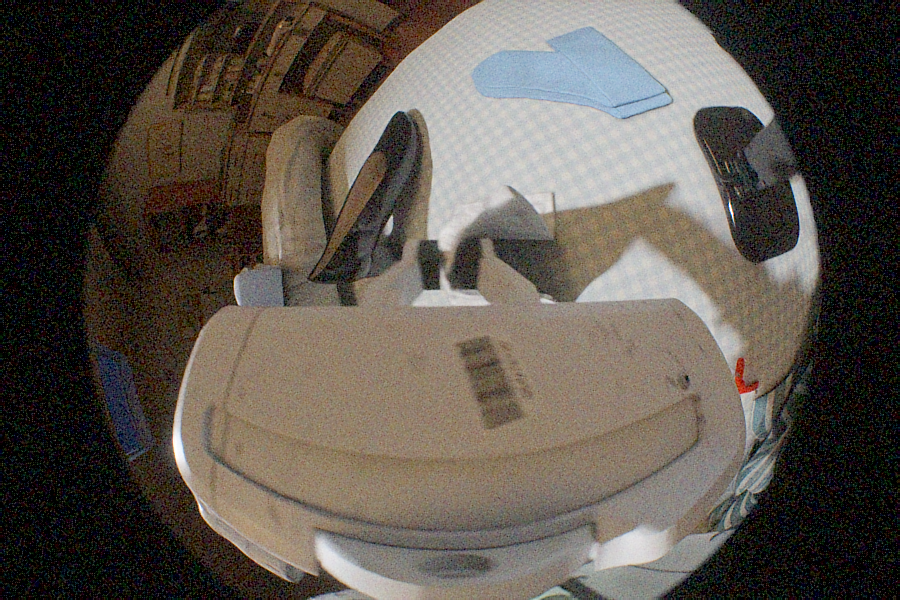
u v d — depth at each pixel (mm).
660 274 132
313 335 51
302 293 309
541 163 174
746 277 72
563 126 153
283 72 614
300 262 316
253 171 1200
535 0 95
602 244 159
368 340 51
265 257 431
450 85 207
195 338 1683
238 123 810
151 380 821
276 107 832
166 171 597
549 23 109
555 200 175
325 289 336
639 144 118
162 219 820
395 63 887
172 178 726
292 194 316
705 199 91
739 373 70
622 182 137
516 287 73
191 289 1770
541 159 173
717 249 92
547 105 154
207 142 814
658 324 51
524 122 171
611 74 100
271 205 310
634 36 60
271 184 312
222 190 1212
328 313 57
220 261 2265
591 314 55
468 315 56
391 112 270
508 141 187
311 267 328
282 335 51
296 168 324
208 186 1154
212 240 1662
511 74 156
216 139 872
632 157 126
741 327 78
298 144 324
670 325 51
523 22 124
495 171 203
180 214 949
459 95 204
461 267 90
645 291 142
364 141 319
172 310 1435
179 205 879
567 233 175
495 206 73
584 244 168
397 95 259
